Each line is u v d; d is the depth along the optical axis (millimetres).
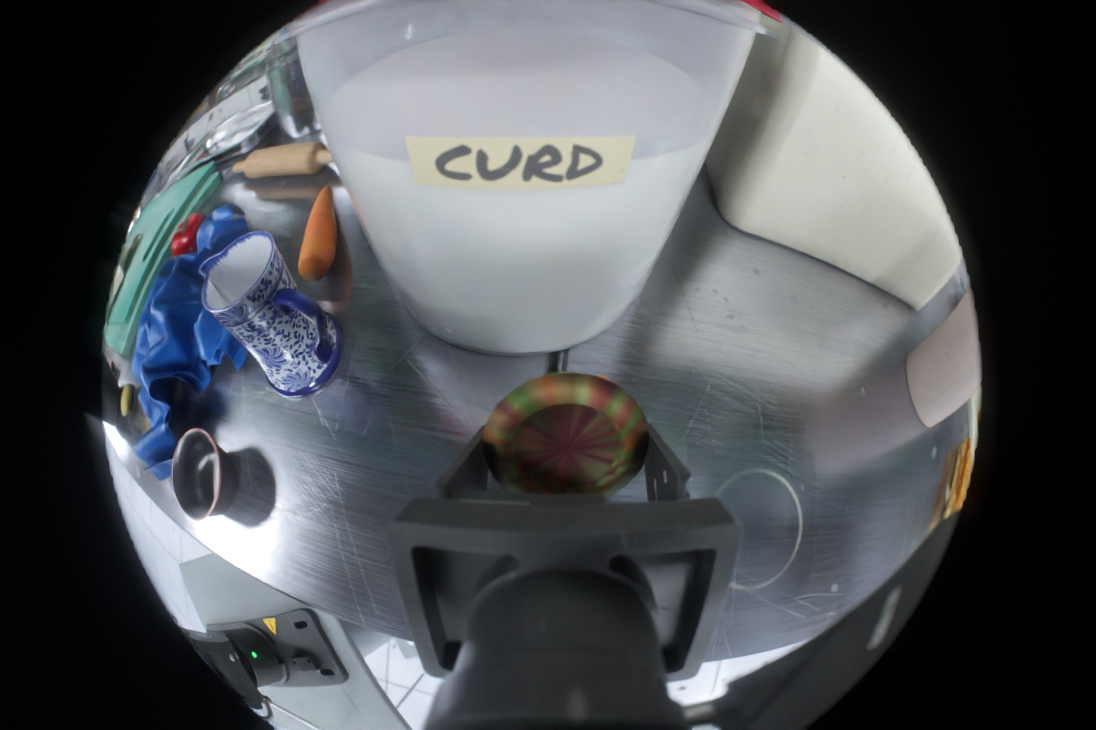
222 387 248
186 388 245
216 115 401
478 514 107
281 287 181
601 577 96
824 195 256
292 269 296
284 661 206
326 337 248
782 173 254
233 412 241
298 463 232
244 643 173
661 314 292
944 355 214
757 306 303
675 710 51
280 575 199
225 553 197
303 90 318
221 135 434
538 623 76
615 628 76
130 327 244
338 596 200
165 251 292
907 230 231
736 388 271
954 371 195
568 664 59
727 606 209
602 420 174
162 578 731
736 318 296
